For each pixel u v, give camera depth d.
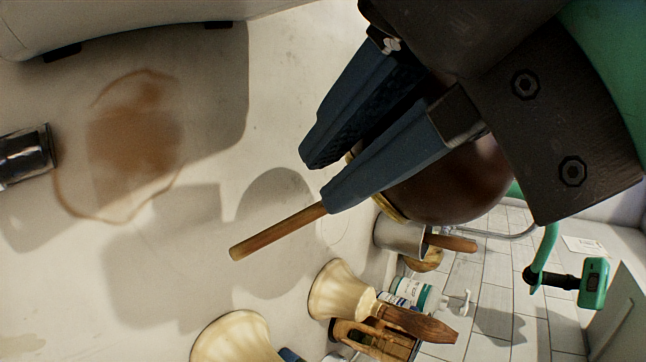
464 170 0.070
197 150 0.136
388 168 0.060
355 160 0.071
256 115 0.167
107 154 0.093
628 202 0.542
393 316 0.219
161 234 0.123
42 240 0.066
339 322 0.291
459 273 0.600
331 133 0.076
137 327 0.109
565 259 0.532
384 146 0.060
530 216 0.874
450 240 0.298
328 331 0.293
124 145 0.099
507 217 0.906
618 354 0.130
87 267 0.087
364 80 0.058
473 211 0.081
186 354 0.137
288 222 0.103
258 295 0.190
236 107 0.152
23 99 0.051
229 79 0.144
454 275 0.596
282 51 0.174
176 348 0.130
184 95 0.122
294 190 0.209
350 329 0.279
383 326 0.261
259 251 0.186
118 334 0.098
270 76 0.170
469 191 0.074
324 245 0.257
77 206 0.082
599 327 0.221
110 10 0.051
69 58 0.065
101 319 0.091
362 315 0.233
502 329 0.375
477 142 0.066
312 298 0.244
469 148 0.067
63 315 0.072
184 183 0.132
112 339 0.094
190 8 0.083
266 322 0.201
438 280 0.588
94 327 0.086
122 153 0.099
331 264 0.264
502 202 1.059
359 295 0.236
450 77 0.068
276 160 0.188
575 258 0.516
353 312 0.232
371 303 0.236
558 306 0.367
